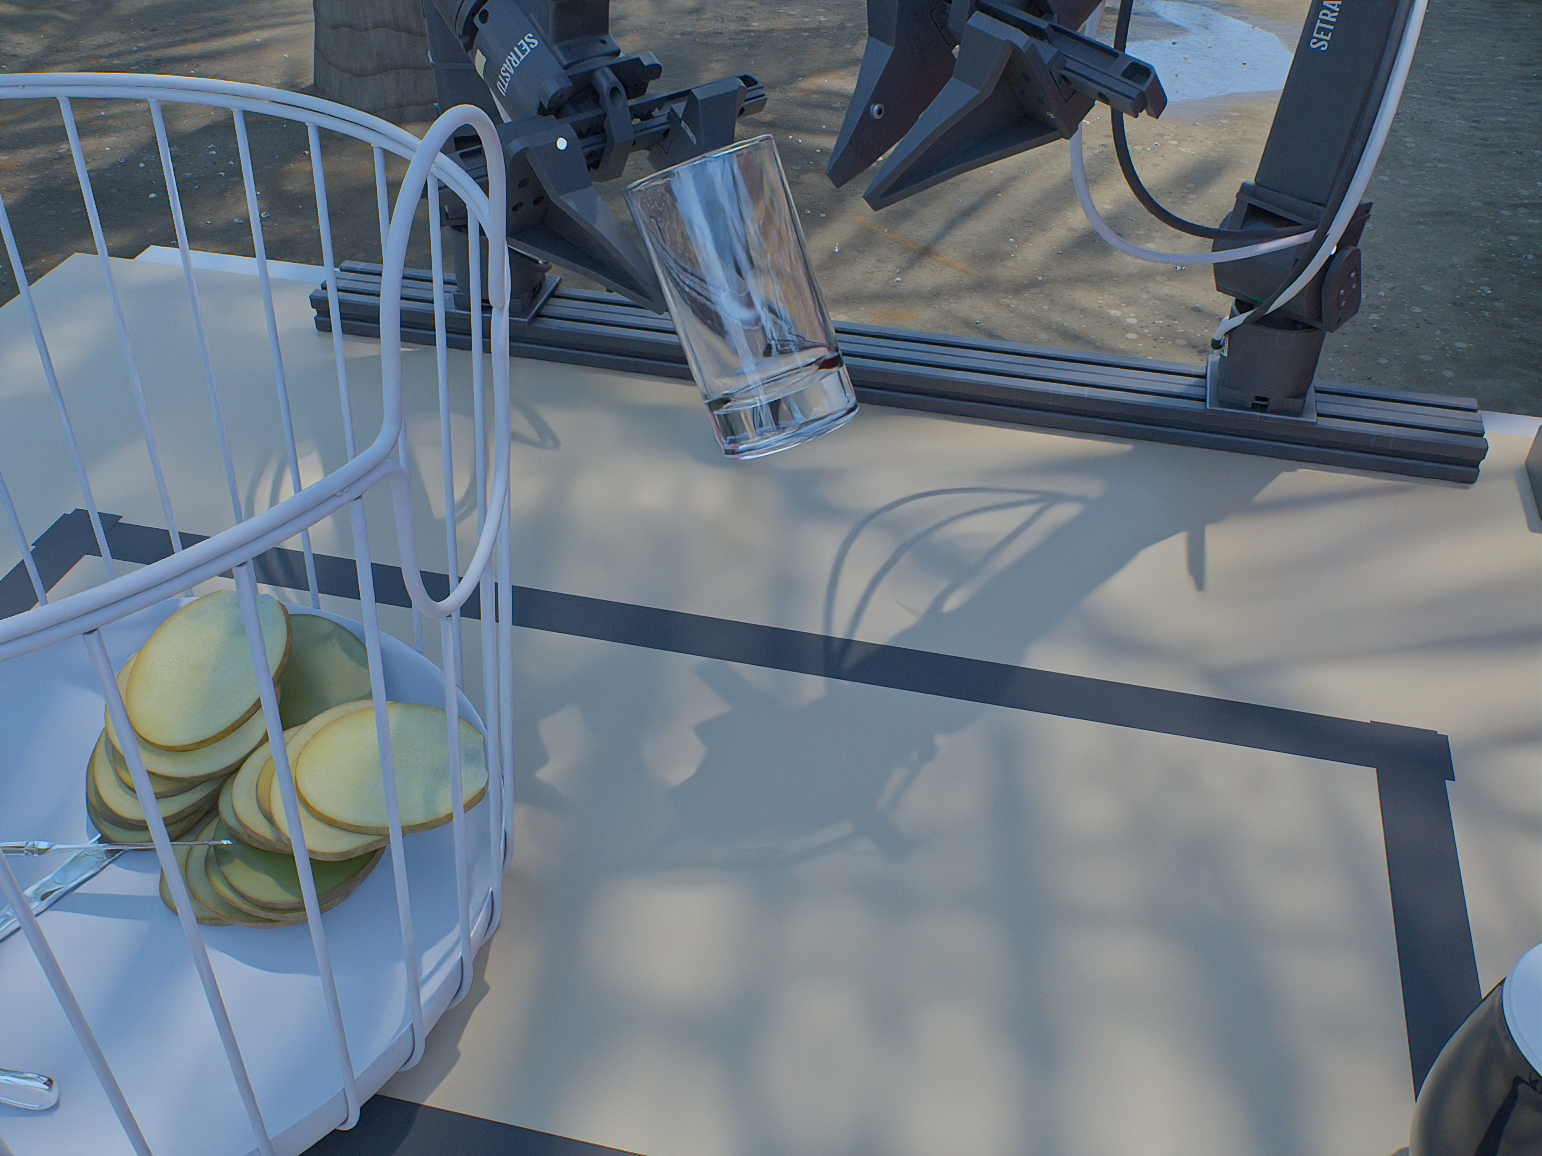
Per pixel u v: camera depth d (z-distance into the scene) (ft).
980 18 1.769
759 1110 1.943
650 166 10.031
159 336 3.541
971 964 2.125
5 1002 2.030
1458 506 3.007
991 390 3.204
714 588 2.795
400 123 10.617
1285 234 2.637
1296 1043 2.023
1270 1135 1.916
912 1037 2.030
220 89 1.978
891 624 2.714
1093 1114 1.939
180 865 2.190
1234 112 10.812
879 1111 1.942
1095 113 10.792
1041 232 9.248
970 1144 1.905
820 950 2.143
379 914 2.166
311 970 2.084
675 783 2.401
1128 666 2.625
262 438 3.195
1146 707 2.542
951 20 1.865
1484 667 2.625
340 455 3.144
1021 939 2.159
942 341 3.338
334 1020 1.634
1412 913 2.196
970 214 9.450
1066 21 1.843
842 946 2.149
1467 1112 1.618
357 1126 1.923
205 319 3.607
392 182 9.819
